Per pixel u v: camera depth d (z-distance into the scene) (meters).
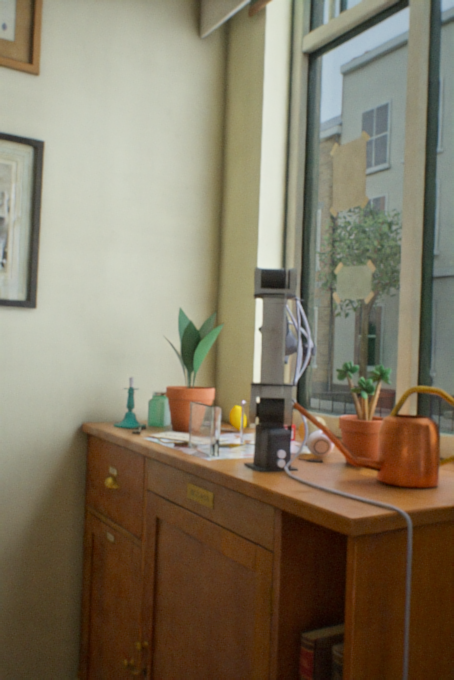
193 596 1.442
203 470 1.369
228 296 2.255
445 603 1.109
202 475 1.372
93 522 1.979
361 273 1.894
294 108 2.146
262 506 1.212
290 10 2.162
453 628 1.121
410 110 1.706
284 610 1.168
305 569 1.193
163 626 1.564
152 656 1.606
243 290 2.173
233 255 2.236
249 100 2.183
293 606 1.179
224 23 2.317
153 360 2.183
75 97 2.028
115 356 2.110
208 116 2.286
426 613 1.083
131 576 1.738
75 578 2.047
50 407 1.998
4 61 1.892
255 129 2.145
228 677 1.306
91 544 1.991
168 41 2.199
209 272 2.296
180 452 1.532
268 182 2.122
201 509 1.410
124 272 2.123
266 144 2.116
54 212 1.997
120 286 2.116
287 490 1.158
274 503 1.147
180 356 1.922
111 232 2.097
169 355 2.215
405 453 1.215
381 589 1.026
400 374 1.703
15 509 1.944
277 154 2.141
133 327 2.142
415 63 1.697
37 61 1.943
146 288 2.166
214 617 1.361
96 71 2.064
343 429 1.436
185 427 1.898
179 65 2.222
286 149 2.161
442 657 1.106
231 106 2.283
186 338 1.911
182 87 2.229
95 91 2.063
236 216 2.228
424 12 1.689
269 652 1.179
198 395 1.883
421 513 1.056
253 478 1.255
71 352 2.031
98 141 2.070
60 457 2.016
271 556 1.182
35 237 1.946
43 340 1.984
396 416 1.312
